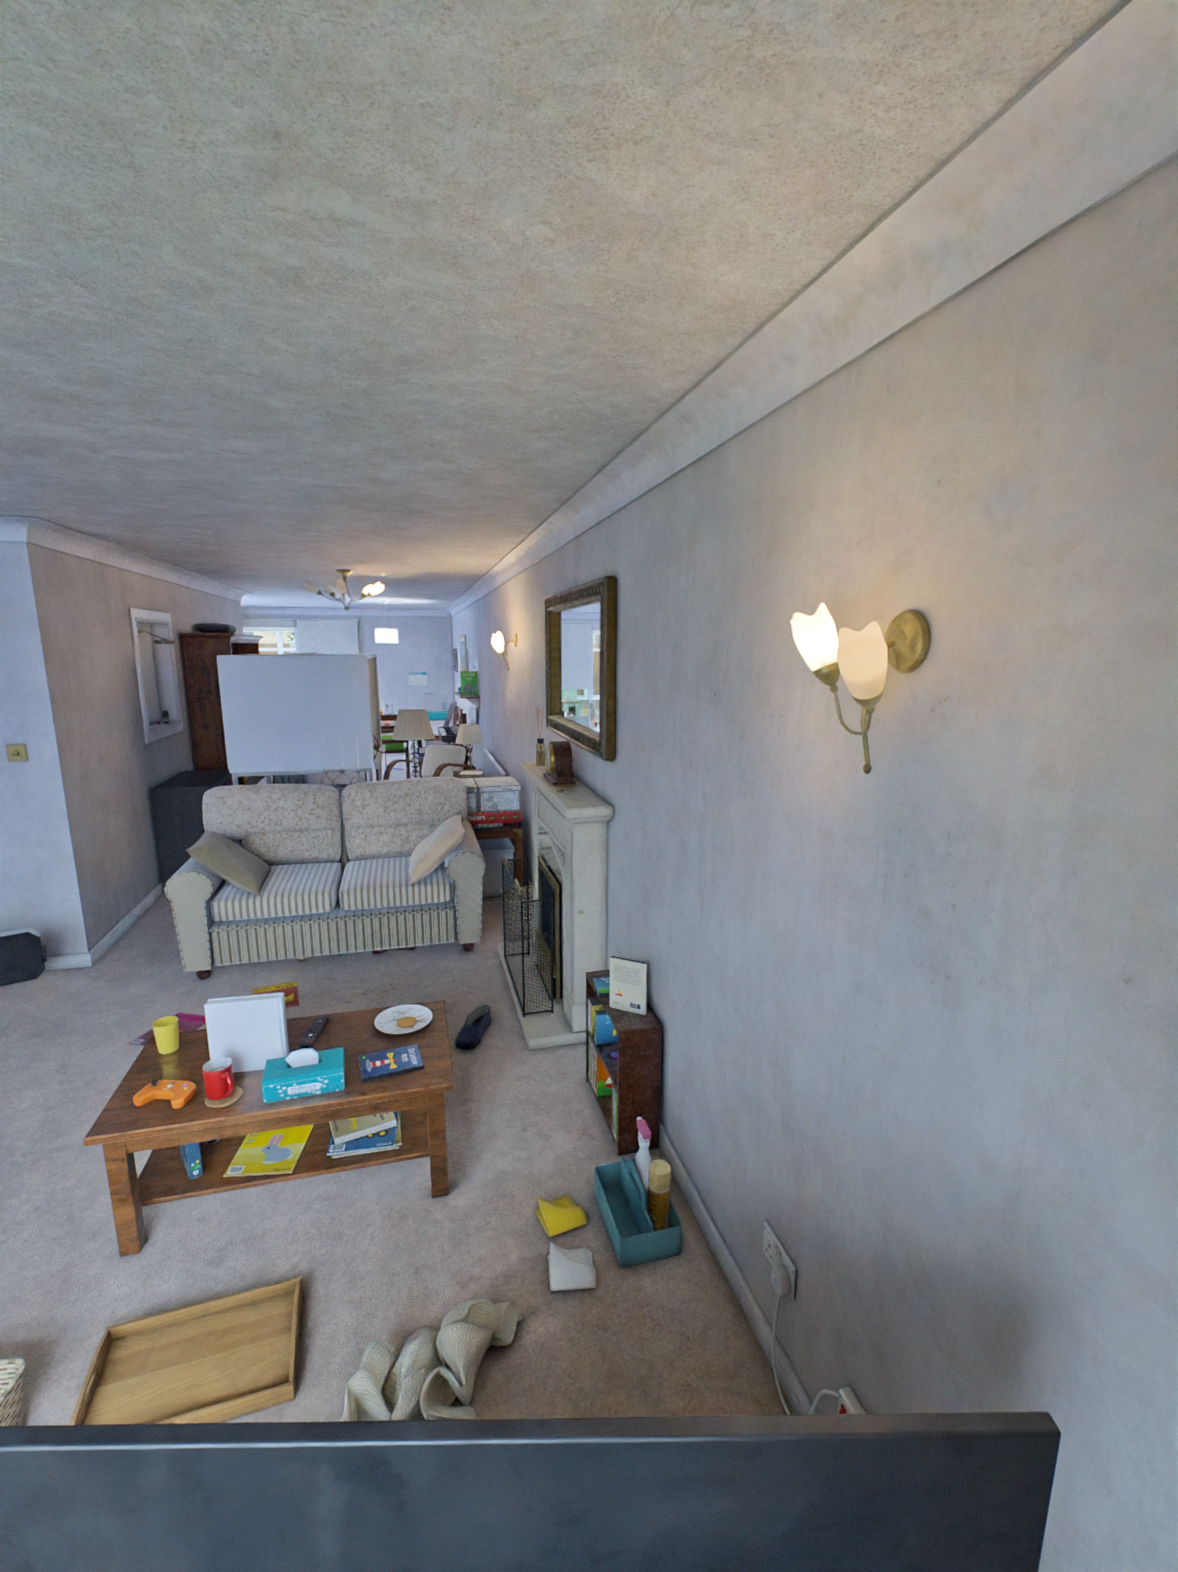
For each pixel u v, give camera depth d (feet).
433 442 7.055
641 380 5.406
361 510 10.573
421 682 39.103
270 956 12.429
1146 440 2.562
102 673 14.069
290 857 13.939
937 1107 3.780
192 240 3.559
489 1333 5.635
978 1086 3.493
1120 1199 2.802
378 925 12.814
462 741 21.846
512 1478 1.999
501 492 9.322
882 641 3.282
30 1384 5.573
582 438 6.908
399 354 4.938
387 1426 2.009
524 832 17.329
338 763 16.516
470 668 29.386
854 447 4.187
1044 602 3.001
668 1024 7.856
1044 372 2.947
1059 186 2.791
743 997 5.993
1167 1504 2.679
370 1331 6.012
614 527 8.900
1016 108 2.641
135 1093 6.982
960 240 3.253
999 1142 3.381
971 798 3.445
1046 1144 3.125
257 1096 6.941
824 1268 4.957
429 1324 6.075
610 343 4.750
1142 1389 2.752
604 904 10.128
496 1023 10.943
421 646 38.739
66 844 12.423
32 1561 2.034
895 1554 2.077
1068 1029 2.990
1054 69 2.464
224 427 6.590
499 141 2.857
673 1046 7.734
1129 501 2.632
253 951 12.337
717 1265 6.663
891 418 3.864
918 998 3.883
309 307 4.258
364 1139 7.660
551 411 6.121
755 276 3.890
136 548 14.725
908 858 3.906
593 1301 6.293
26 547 11.444
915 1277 4.022
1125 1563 2.857
